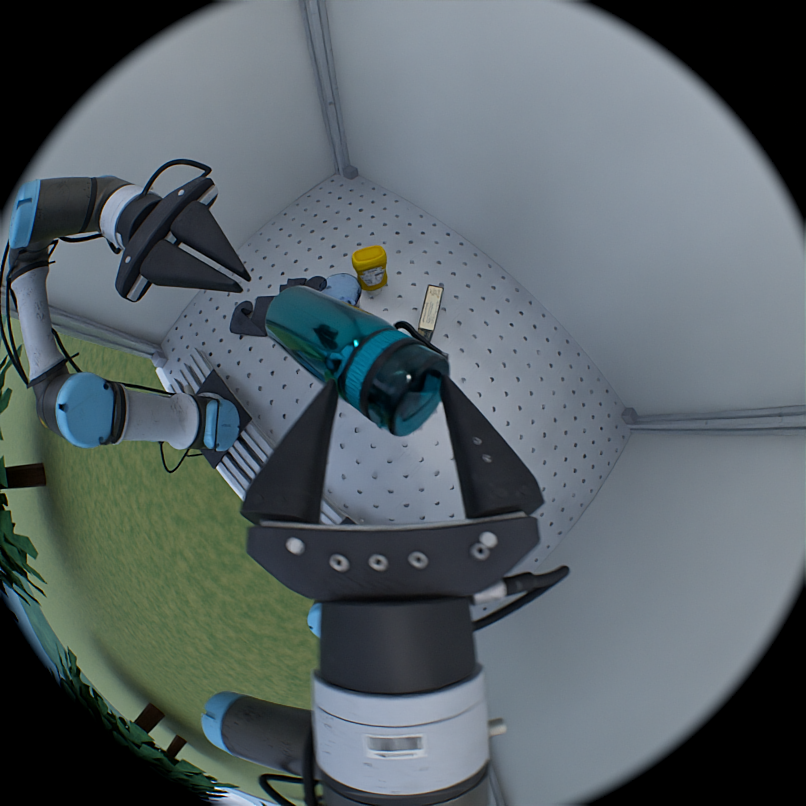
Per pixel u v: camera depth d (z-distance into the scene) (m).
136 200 0.083
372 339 0.155
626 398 0.549
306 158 0.483
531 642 0.347
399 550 0.077
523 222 0.418
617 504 0.460
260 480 0.101
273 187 0.499
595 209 0.267
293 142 0.404
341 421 0.558
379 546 0.078
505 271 0.594
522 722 0.166
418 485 0.551
